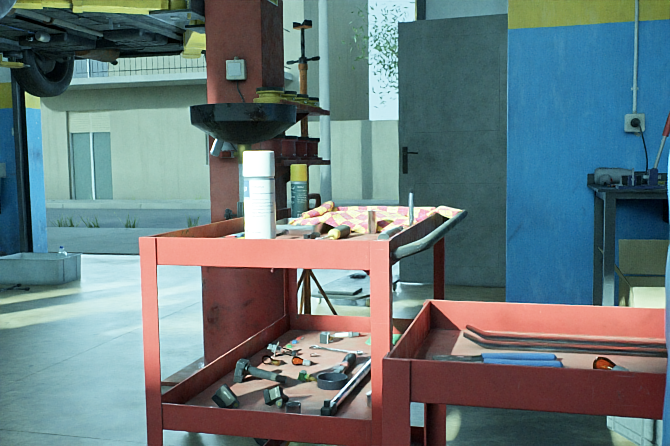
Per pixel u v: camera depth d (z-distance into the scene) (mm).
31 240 7951
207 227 1741
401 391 909
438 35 5631
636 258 3324
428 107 5705
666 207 3235
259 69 3151
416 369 905
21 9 3958
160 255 1449
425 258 5823
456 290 5567
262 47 3149
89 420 2849
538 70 3490
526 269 3590
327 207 2203
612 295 2947
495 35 5484
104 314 4861
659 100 3367
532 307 1242
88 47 4839
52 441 2638
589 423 2741
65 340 4155
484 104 5558
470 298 5239
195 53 4439
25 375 3473
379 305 1340
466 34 5558
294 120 2657
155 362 1470
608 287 2948
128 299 5389
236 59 3148
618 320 1208
